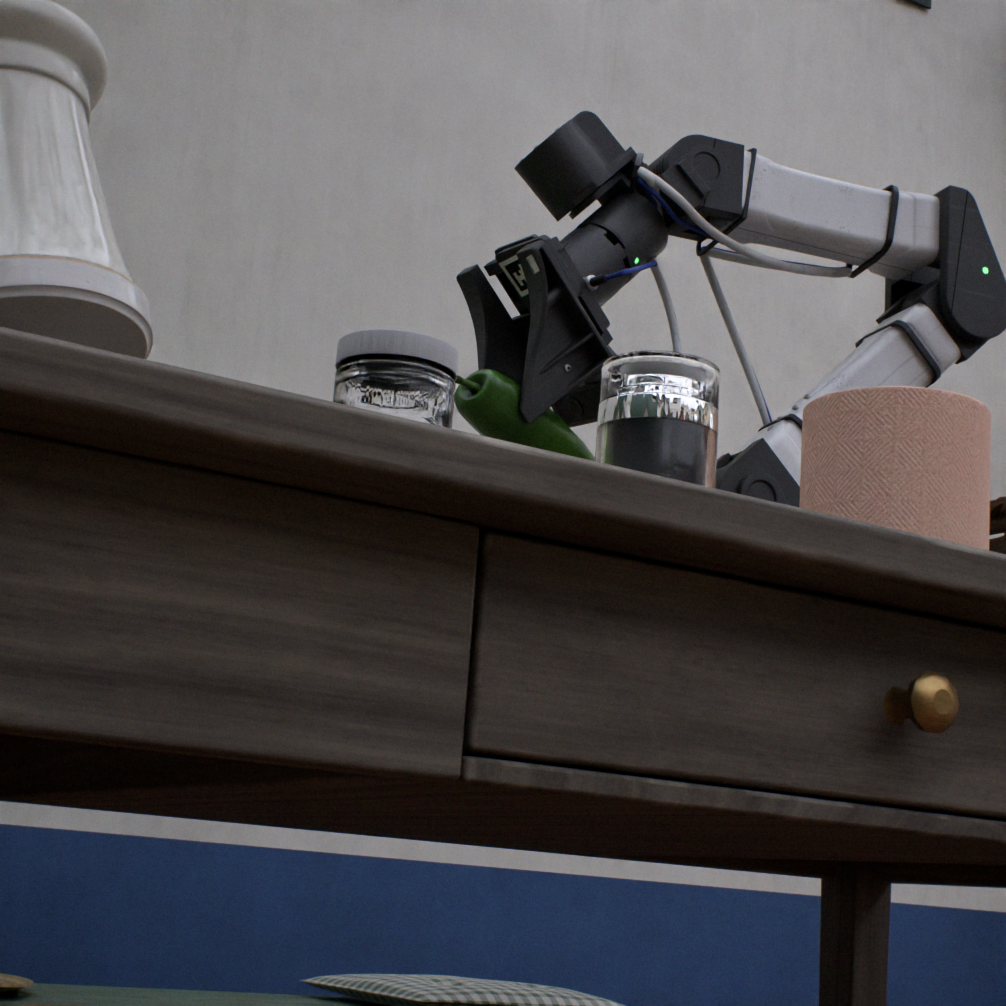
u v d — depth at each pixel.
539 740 0.781
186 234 2.451
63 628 0.678
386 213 2.623
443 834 1.382
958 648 0.921
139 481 0.703
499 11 2.788
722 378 2.908
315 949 2.388
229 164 2.501
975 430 0.965
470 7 2.760
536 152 1.297
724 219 1.347
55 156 0.731
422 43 2.703
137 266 2.406
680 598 0.833
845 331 3.067
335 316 2.552
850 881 1.766
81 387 0.646
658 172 1.335
